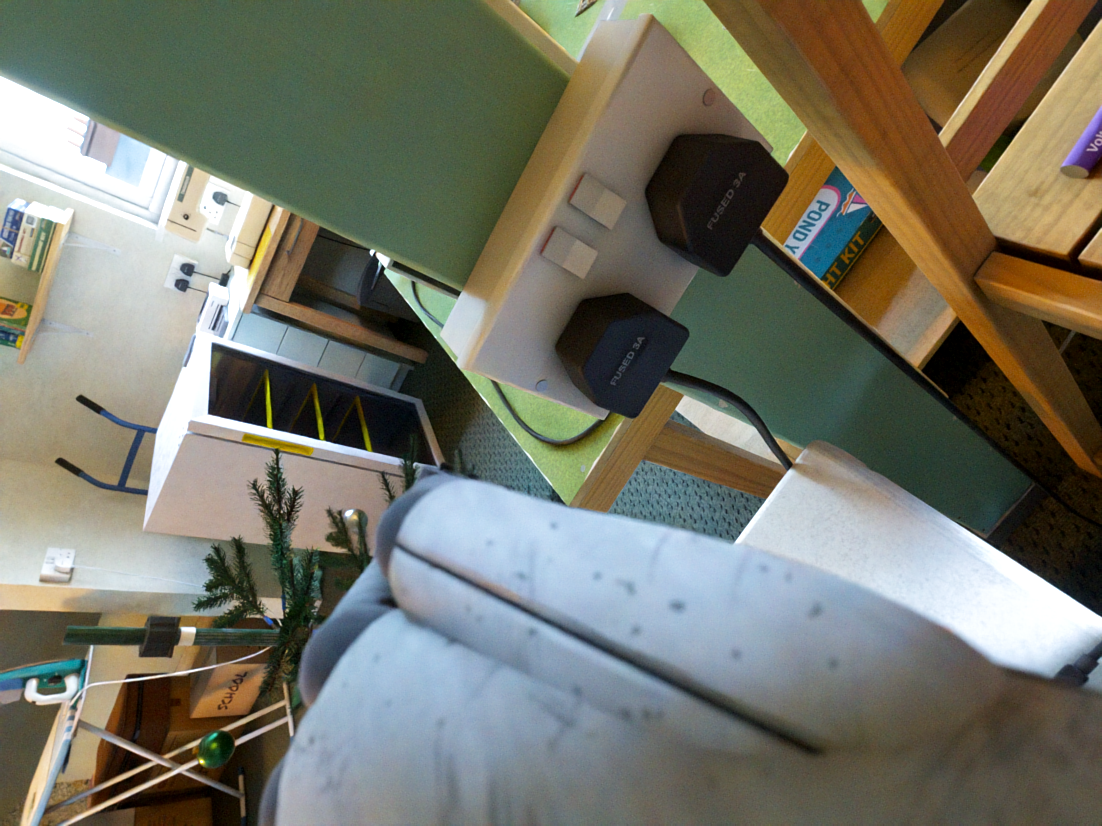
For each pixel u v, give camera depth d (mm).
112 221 2240
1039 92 736
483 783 53
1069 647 266
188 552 2566
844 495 358
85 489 2571
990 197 373
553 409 625
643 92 212
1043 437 875
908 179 297
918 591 316
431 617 66
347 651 72
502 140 234
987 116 331
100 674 3848
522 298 233
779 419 430
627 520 66
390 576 71
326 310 2637
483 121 227
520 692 57
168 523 1754
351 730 63
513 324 237
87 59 167
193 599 2405
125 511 2581
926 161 296
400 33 199
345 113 204
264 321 2176
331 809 62
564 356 245
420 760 57
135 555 2406
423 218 235
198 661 3035
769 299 357
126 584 2267
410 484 1055
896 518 333
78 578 2182
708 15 593
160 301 2453
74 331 2361
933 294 819
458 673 61
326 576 2754
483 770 54
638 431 563
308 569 751
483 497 70
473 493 71
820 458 374
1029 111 757
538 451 626
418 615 68
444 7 201
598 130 212
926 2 459
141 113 179
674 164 222
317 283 2598
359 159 213
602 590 56
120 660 3865
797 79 247
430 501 70
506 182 243
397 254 238
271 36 184
